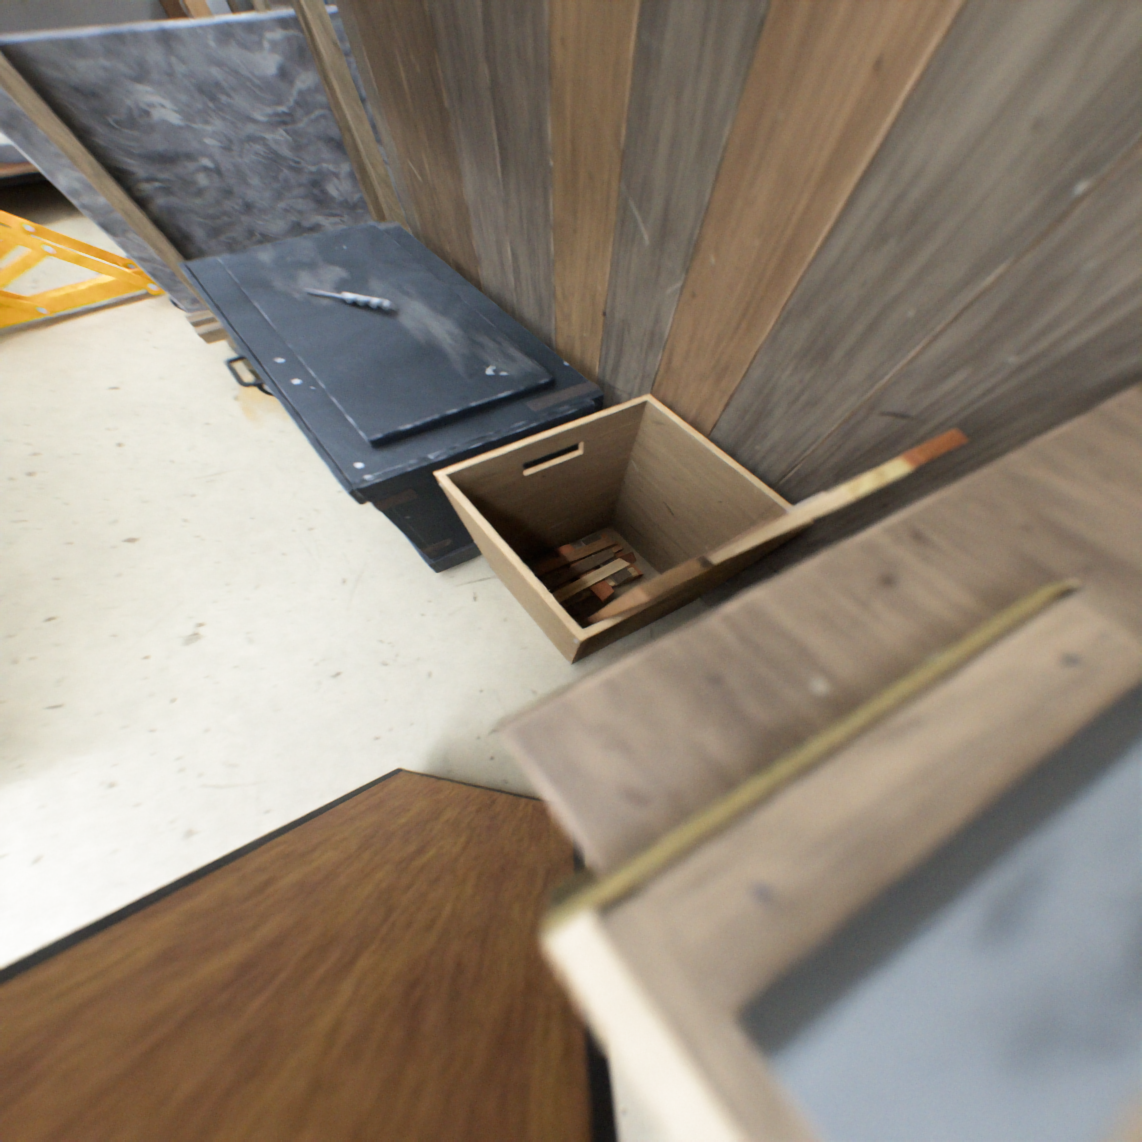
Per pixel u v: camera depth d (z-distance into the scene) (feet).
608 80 1.335
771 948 0.362
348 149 3.420
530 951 1.116
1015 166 0.821
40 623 3.204
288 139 3.248
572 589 3.112
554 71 1.462
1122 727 0.431
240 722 2.922
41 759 2.786
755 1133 0.312
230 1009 0.779
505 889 1.411
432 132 2.246
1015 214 0.859
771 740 0.499
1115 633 0.504
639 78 1.258
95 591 3.333
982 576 0.608
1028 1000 0.312
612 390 2.477
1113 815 0.369
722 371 1.729
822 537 1.888
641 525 3.104
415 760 2.842
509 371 2.246
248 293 2.498
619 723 0.503
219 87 2.855
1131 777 0.384
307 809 2.696
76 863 2.538
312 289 2.485
